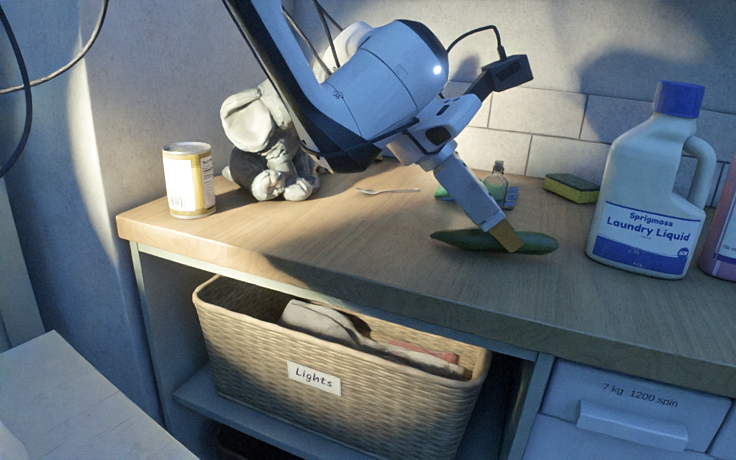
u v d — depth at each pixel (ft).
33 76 2.233
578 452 1.860
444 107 1.731
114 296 2.588
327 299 2.013
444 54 1.477
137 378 2.812
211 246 2.097
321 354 2.318
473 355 3.325
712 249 1.884
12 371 1.738
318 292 1.929
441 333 1.828
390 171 3.319
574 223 2.467
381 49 1.432
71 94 2.148
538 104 3.109
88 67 2.070
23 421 1.503
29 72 2.237
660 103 1.718
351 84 1.428
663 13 2.616
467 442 2.651
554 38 2.943
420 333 3.464
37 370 1.760
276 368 2.535
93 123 2.166
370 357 2.176
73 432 1.487
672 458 1.685
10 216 2.373
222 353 2.700
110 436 1.490
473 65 3.224
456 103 1.709
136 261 2.483
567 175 3.018
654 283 1.840
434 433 2.232
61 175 2.408
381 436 2.424
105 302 2.654
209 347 2.736
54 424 1.510
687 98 1.635
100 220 2.390
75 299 2.802
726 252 1.828
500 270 1.913
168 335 2.805
